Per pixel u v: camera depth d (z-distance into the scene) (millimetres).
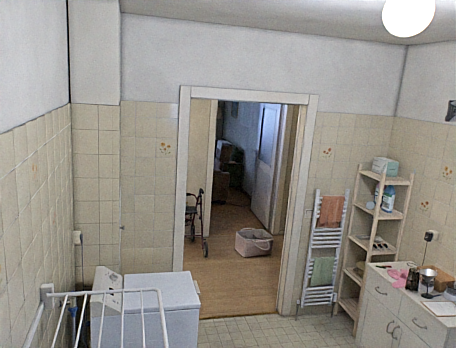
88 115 2230
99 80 2199
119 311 2062
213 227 5697
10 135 1081
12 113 1127
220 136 9460
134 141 2854
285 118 5169
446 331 2265
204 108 4857
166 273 2482
